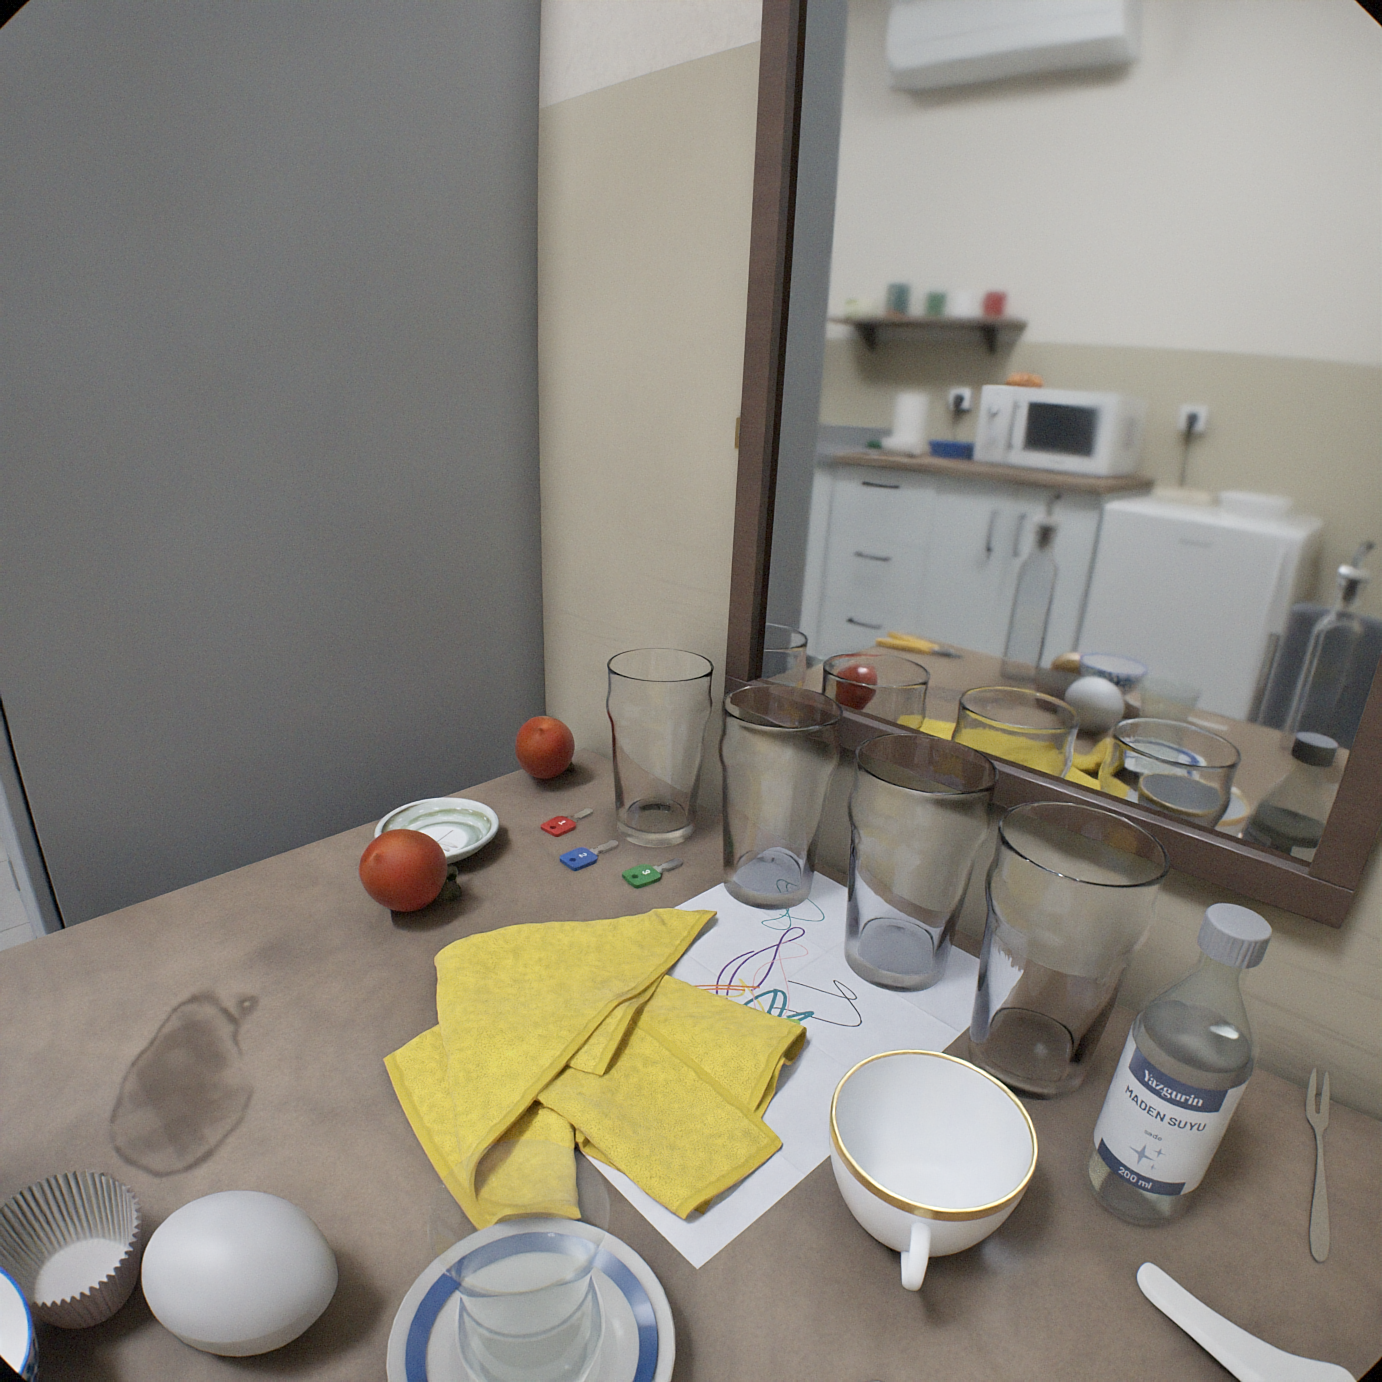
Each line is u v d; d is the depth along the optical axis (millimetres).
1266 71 345
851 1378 299
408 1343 289
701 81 583
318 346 633
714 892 621
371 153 615
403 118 624
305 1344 297
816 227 542
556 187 715
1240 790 441
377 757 776
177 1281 267
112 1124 386
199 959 516
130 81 478
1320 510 384
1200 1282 331
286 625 678
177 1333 266
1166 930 495
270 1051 448
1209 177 379
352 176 610
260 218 572
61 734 570
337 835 673
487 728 862
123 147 491
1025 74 425
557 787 772
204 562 616
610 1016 465
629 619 780
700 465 674
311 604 689
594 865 649
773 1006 507
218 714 655
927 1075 395
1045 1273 341
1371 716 379
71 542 543
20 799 560
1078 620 485
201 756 653
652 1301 314
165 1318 266
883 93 485
